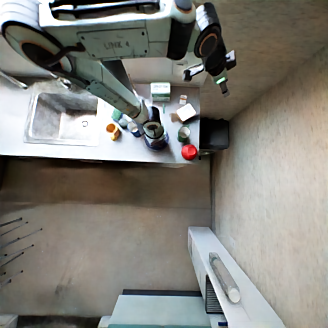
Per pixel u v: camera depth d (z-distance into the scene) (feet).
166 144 2.144
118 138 2.289
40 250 4.726
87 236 4.829
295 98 1.944
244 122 3.204
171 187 5.139
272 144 2.327
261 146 2.594
